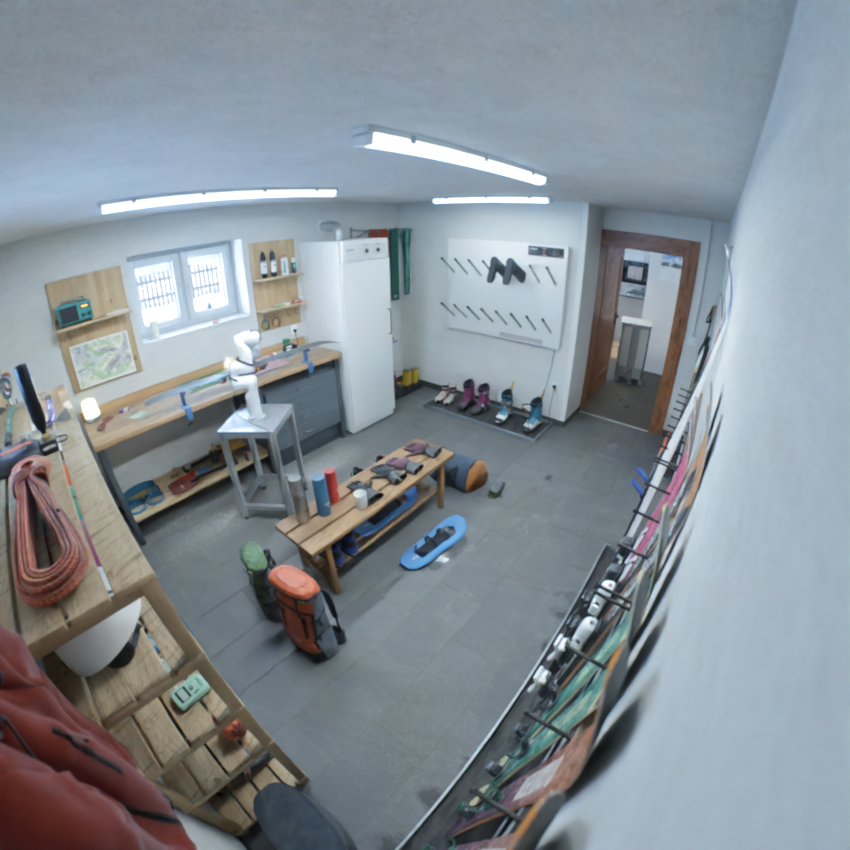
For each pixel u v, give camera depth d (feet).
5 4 0.445
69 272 6.603
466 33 1.338
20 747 0.777
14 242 5.342
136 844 0.721
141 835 0.915
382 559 8.424
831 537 0.342
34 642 1.457
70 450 3.326
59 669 2.077
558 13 1.092
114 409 8.328
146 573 2.081
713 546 1.089
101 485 2.844
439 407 15.155
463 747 4.863
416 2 1.069
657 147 3.041
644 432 13.549
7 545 2.054
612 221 11.639
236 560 8.121
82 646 1.973
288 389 10.795
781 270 1.041
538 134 3.208
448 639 6.648
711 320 10.590
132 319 8.223
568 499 10.277
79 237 6.527
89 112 1.444
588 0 0.962
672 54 1.244
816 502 0.422
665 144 2.877
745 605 0.566
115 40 0.884
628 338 16.621
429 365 16.527
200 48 1.176
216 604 6.989
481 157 4.270
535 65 1.654
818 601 0.315
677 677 0.795
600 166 4.508
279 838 2.792
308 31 1.232
